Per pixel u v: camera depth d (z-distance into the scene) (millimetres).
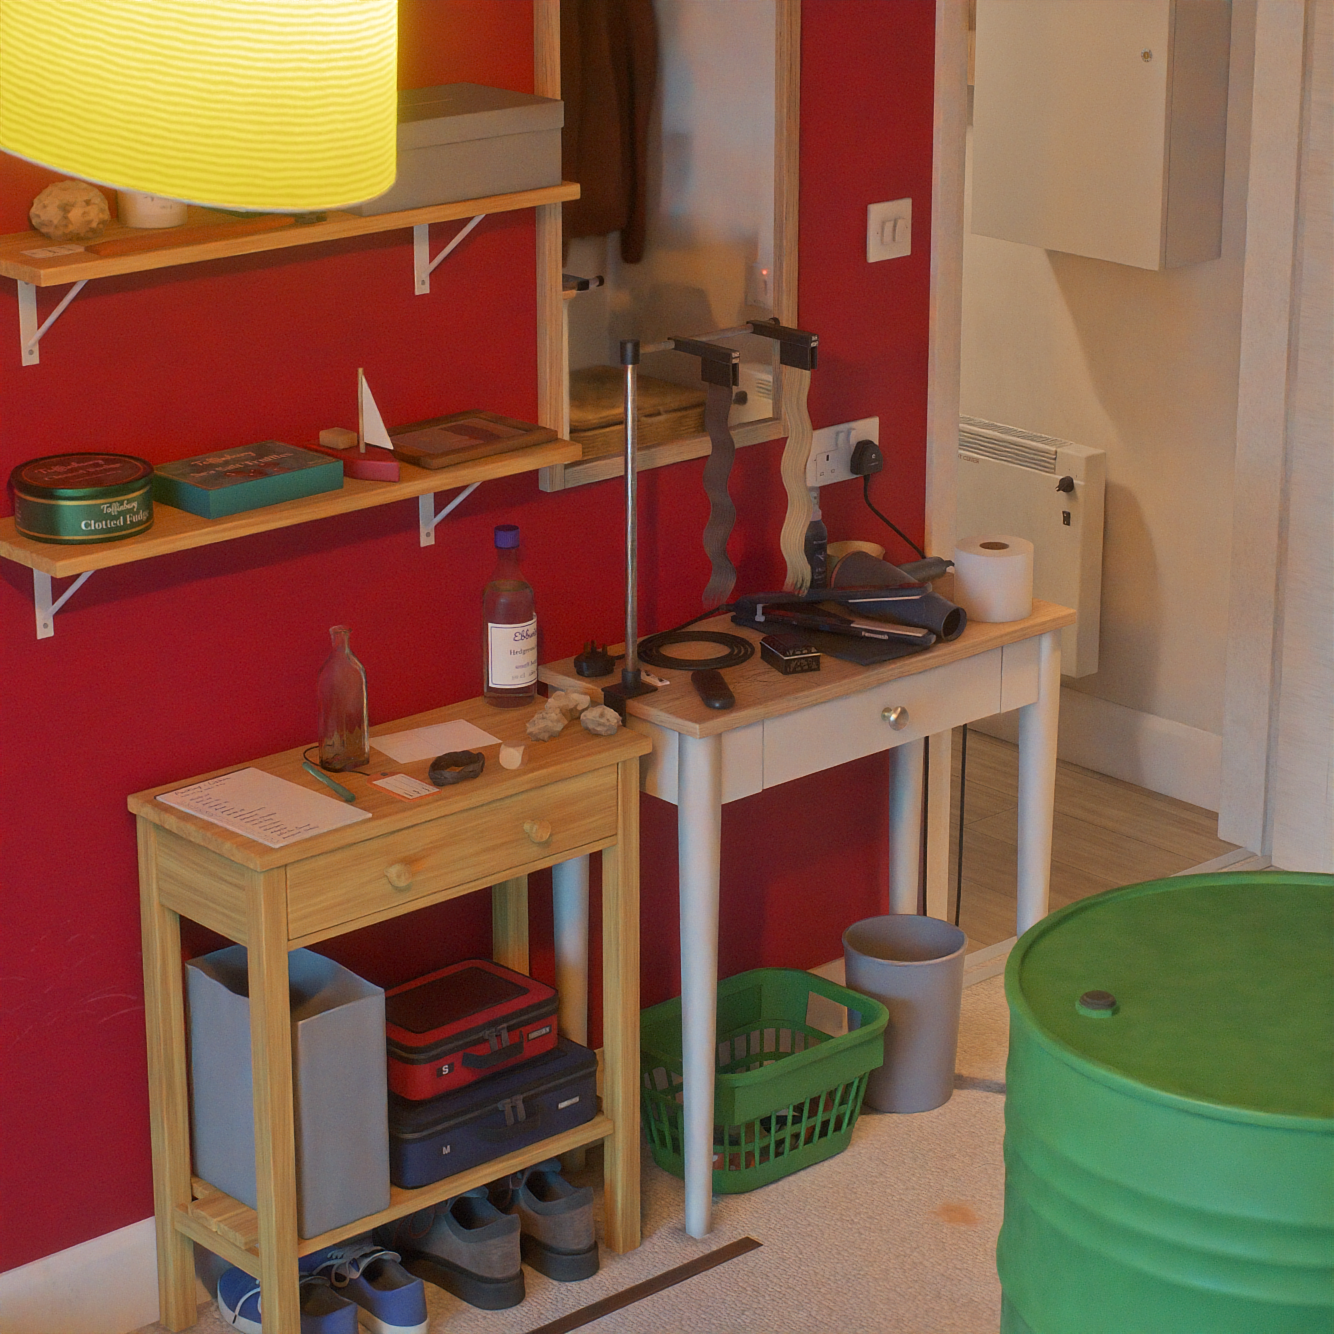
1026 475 6334
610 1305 4502
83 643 4186
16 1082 4255
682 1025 4613
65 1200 4345
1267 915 3530
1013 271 6385
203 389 4228
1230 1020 3282
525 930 4707
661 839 4938
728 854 5039
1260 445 5876
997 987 5491
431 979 4595
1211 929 3495
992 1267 4608
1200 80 5873
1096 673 6422
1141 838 6116
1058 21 5965
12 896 4193
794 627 4804
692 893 4540
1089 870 5970
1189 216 5930
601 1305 4502
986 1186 4833
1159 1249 3161
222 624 4323
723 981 5000
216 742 4356
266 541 4343
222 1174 4372
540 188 4274
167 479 4108
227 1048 4293
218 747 4360
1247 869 5968
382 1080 4288
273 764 4350
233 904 4144
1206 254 5983
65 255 3875
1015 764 6479
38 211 3938
